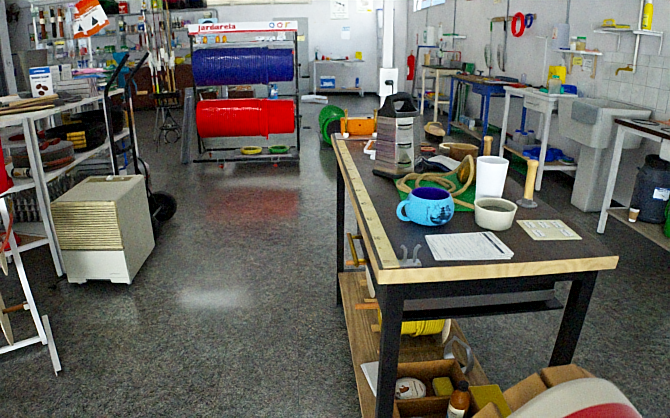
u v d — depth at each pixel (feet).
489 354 5.822
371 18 32.640
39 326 5.735
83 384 5.173
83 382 5.207
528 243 2.805
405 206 3.153
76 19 15.417
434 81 26.376
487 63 18.938
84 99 8.780
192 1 31.117
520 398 1.901
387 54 5.968
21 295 7.076
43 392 4.965
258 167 14.762
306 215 10.707
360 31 32.958
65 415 4.651
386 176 4.147
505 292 2.913
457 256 2.621
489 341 6.092
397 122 3.946
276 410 4.944
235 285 7.631
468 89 20.736
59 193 8.893
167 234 9.647
